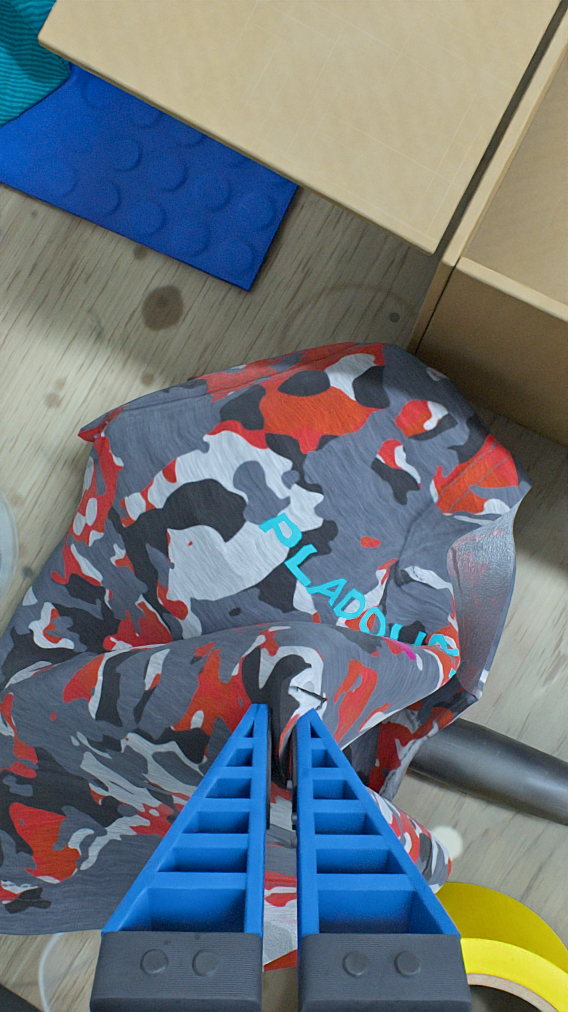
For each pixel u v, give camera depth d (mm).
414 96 206
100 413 344
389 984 143
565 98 335
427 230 208
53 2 307
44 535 344
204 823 180
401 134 206
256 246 339
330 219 342
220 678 233
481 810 331
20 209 349
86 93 345
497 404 320
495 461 270
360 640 250
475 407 337
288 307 342
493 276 208
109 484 292
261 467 264
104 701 263
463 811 331
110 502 292
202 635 262
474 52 207
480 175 340
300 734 201
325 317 341
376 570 286
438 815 332
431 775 313
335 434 266
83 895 326
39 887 324
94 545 299
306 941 150
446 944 150
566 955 306
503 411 326
